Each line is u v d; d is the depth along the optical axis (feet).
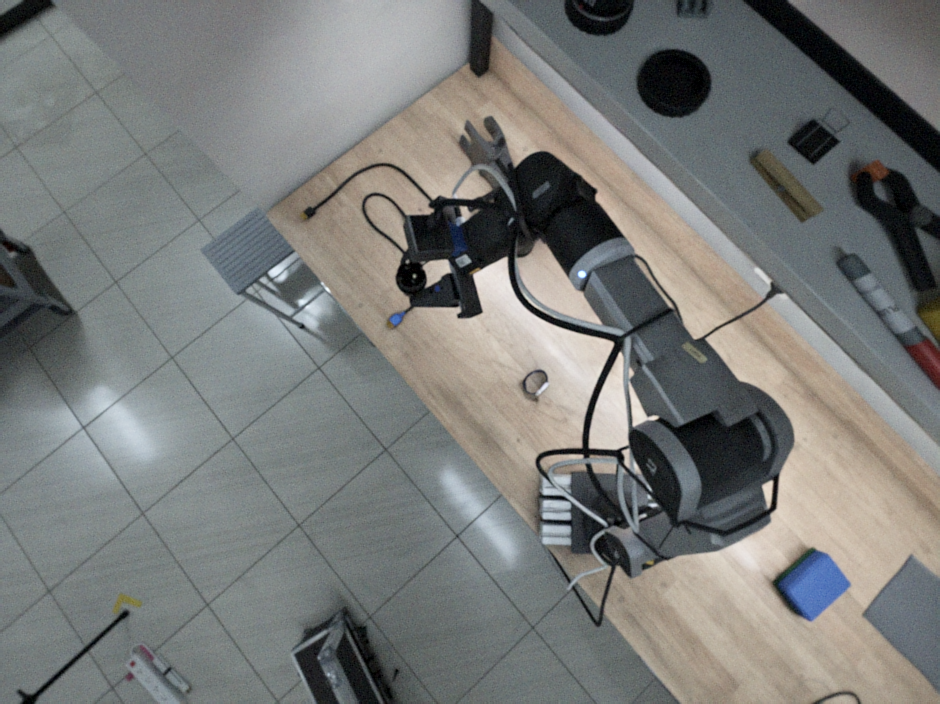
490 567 4.793
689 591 2.053
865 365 1.053
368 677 4.101
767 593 2.056
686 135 1.104
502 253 1.287
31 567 4.706
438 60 2.465
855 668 1.999
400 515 4.879
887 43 1.165
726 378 0.844
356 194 2.406
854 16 1.182
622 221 2.402
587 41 1.153
